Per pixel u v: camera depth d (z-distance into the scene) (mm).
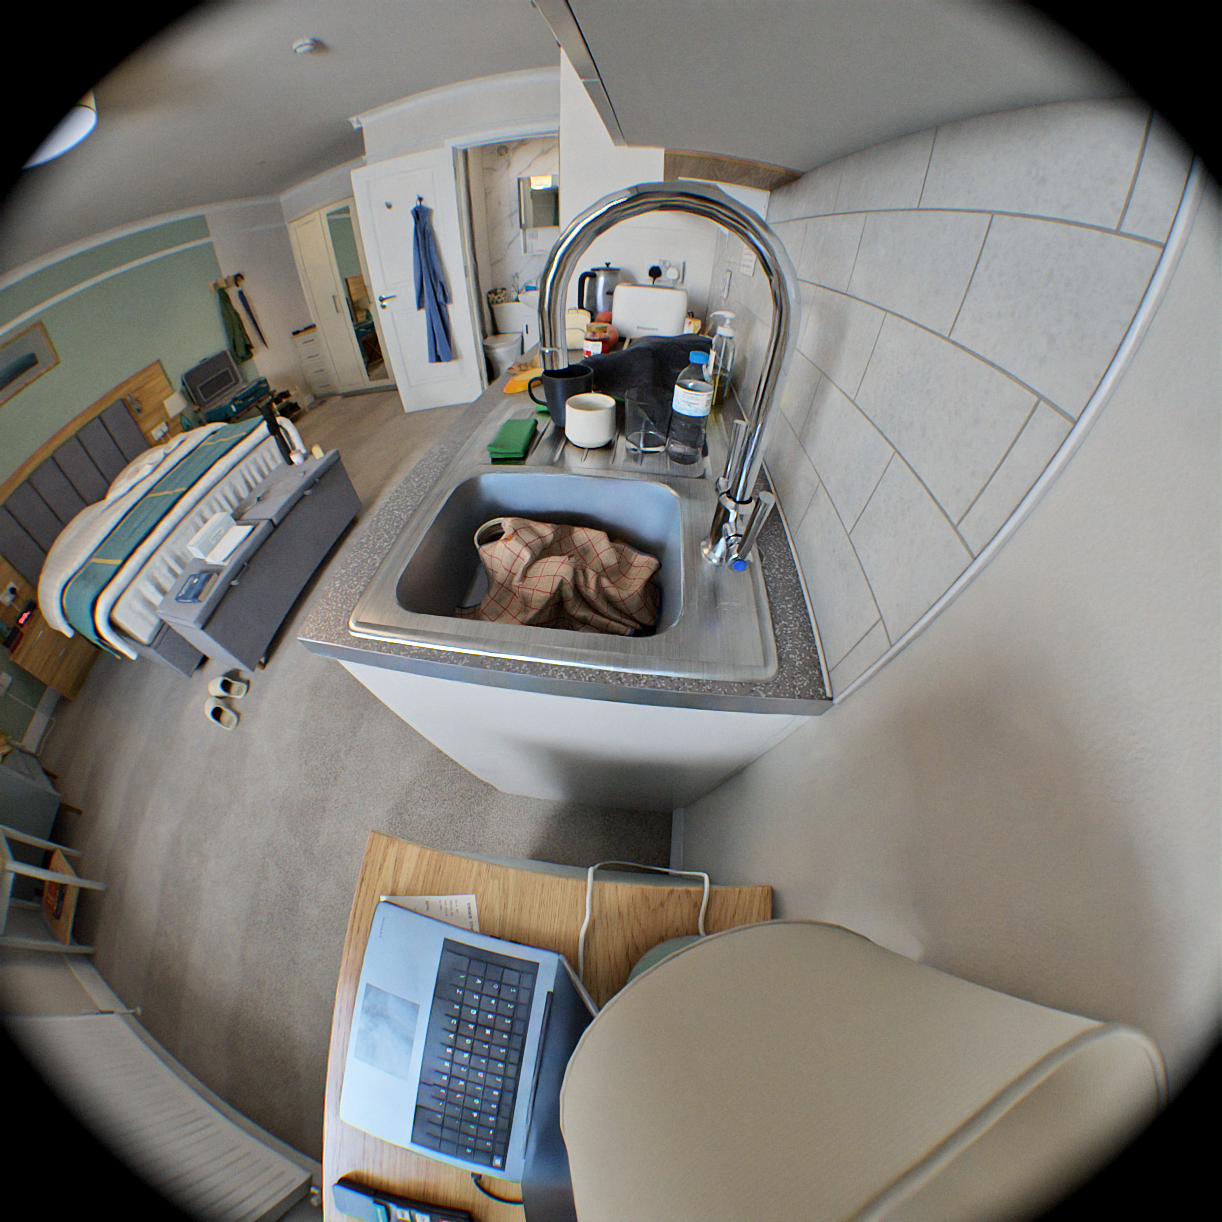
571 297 1235
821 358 359
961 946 113
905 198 147
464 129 1087
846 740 302
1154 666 57
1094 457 83
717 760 527
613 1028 108
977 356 141
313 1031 501
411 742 1140
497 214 2169
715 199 156
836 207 249
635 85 135
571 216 957
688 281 1142
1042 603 121
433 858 349
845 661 313
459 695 416
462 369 2540
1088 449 85
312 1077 393
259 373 2396
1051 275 69
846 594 322
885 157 143
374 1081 164
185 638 1015
